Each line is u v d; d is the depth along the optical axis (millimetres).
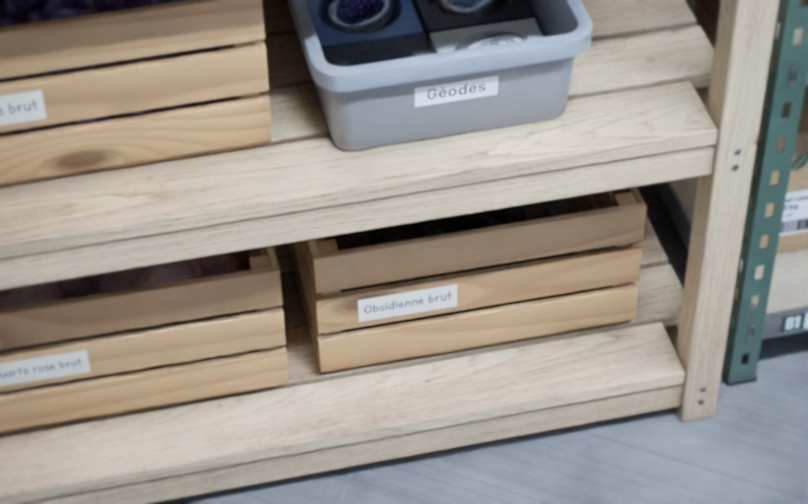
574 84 2049
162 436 2178
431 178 1939
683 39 2109
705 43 2103
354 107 1919
